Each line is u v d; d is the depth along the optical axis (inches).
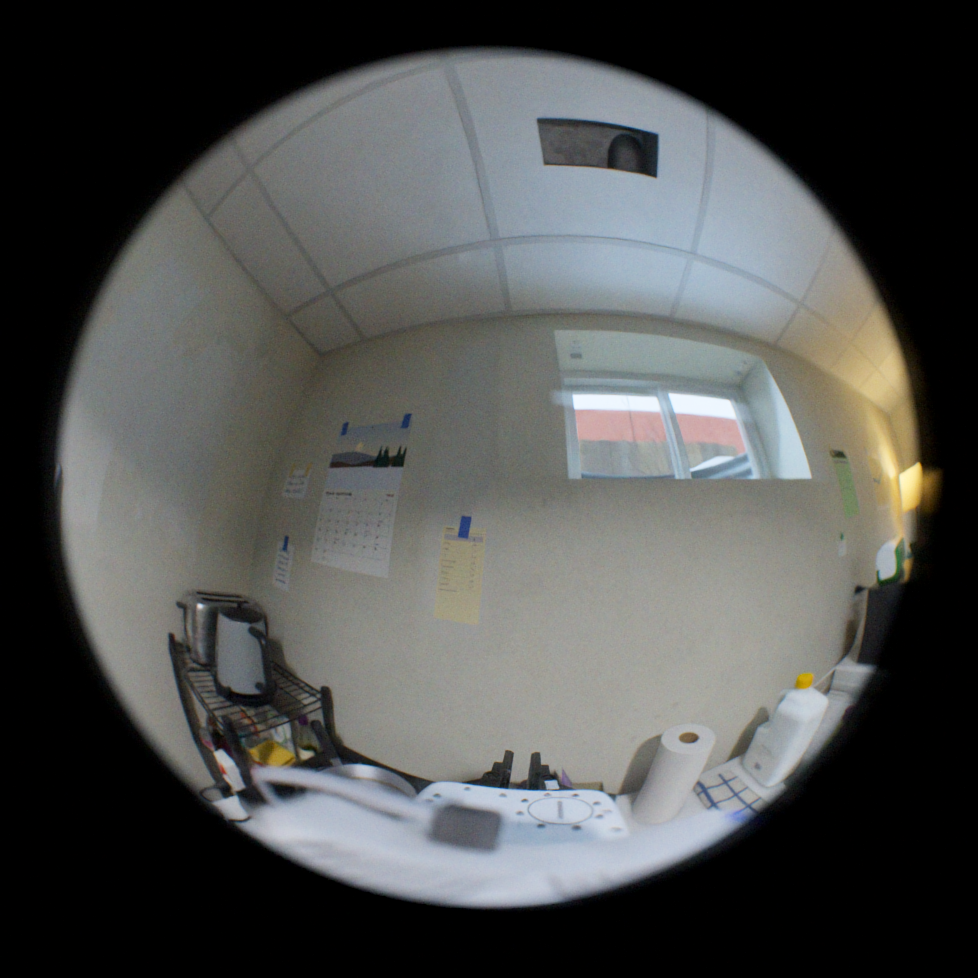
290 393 32.18
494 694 15.76
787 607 11.21
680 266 17.80
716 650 12.76
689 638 14.06
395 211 16.08
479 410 25.48
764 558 14.14
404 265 23.10
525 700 15.15
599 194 12.94
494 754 13.26
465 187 14.04
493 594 18.96
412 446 25.48
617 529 18.86
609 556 18.25
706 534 16.79
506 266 23.49
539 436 23.15
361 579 21.34
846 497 10.67
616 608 16.65
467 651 17.54
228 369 20.19
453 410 26.13
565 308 28.34
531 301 28.11
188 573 14.46
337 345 35.44
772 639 10.70
